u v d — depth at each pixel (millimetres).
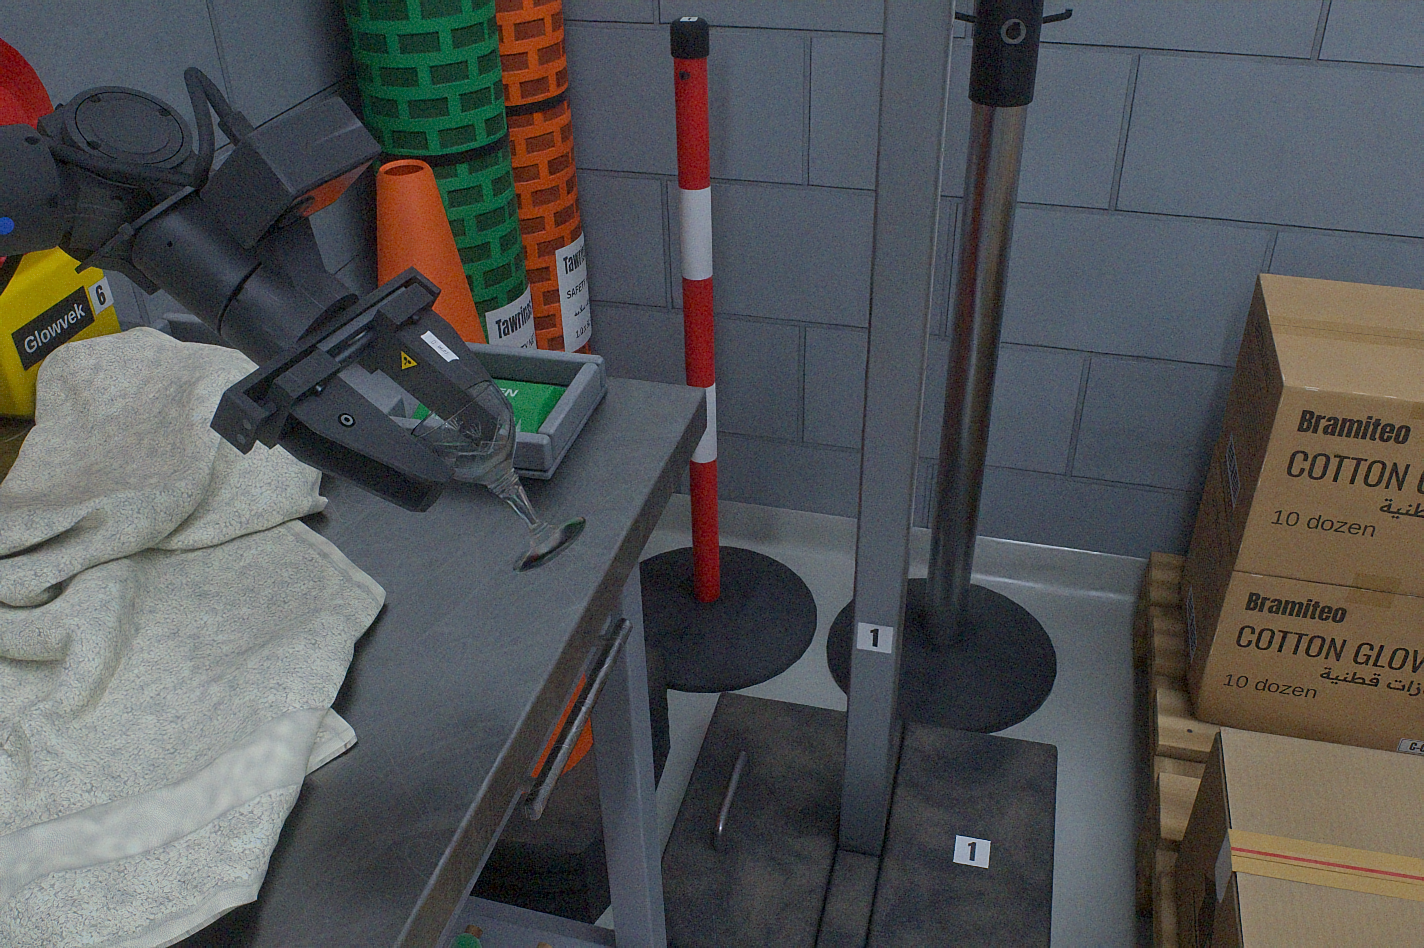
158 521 683
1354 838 1059
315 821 552
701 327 1585
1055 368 1715
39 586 649
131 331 899
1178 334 1637
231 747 558
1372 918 989
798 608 1867
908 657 1742
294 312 556
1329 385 1202
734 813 1467
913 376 1058
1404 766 1127
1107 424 1740
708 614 1823
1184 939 1190
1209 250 1562
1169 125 1491
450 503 763
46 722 575
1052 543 1877
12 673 630
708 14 1573
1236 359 1633
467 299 1188
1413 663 1340
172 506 691
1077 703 1708
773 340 1815
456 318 1176
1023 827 1436
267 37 1273
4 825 545
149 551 707
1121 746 1637
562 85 1554
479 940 1189
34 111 849
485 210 1427
